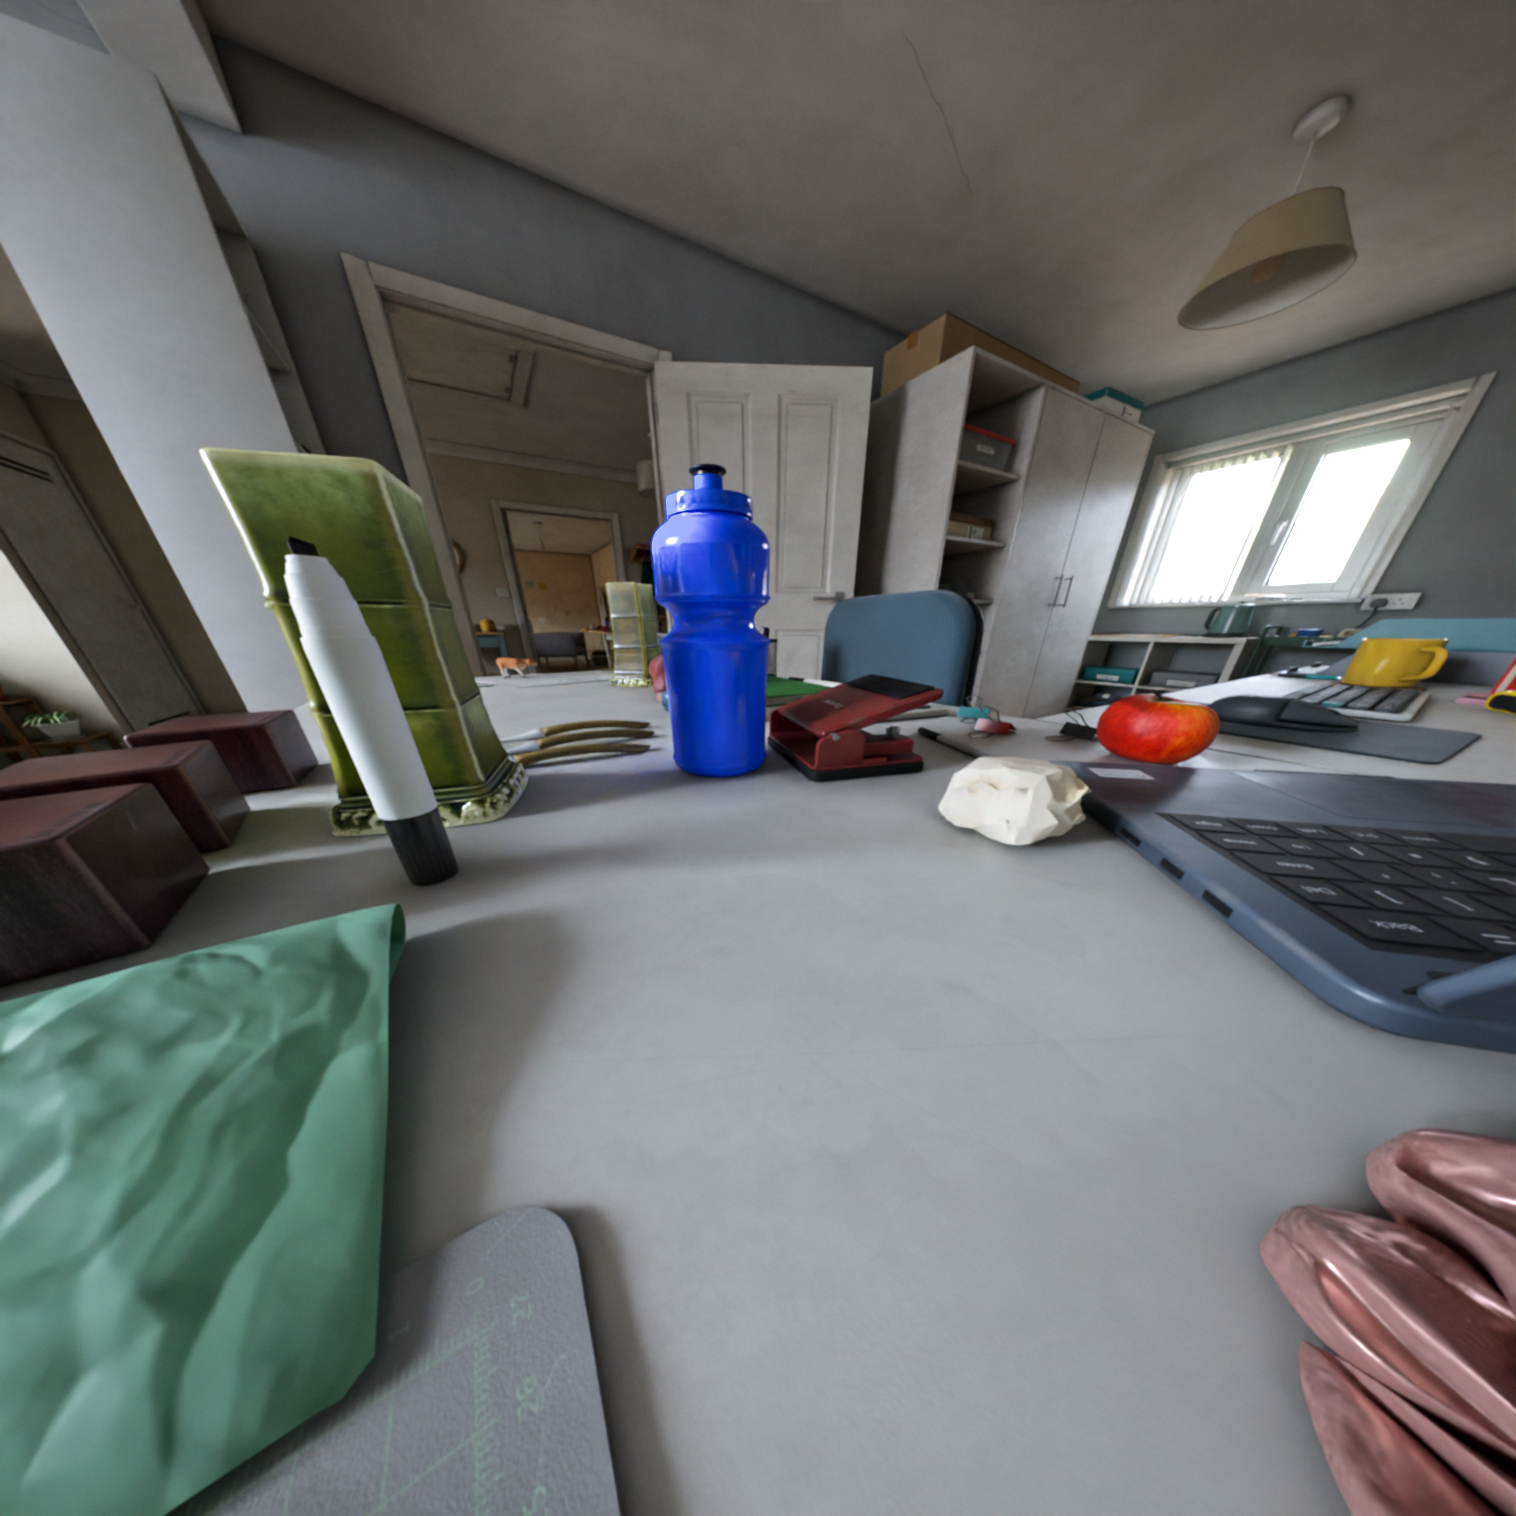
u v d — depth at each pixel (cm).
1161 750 32.3
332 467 17.9
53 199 73.9
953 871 19.5
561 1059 11.2
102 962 14.5
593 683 82.6
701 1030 12.0
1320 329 193.7
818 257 154.2
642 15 92.7
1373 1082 10.5
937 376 159.0
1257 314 136.5
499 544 349.0
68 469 242.6
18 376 223.2
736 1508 5.5
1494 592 187.2
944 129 114.4
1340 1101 10.1
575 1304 7.0
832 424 162.7
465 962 14.4
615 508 379.4
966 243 148.9
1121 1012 12.4
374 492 18.7
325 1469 5.6
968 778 22.9
